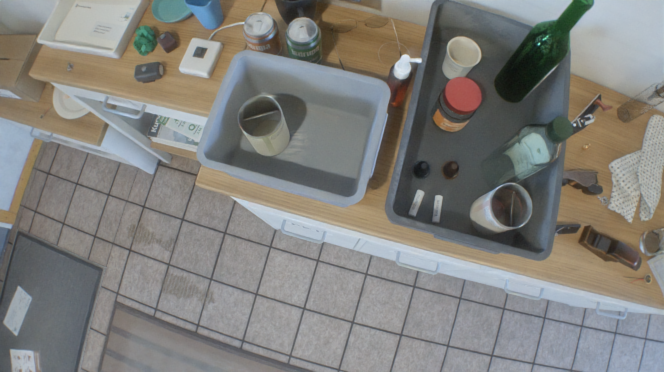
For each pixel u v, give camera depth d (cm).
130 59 81.1
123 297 155.9
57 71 81.5
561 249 68.2
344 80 63.2
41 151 171.4
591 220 69.1
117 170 168.1
